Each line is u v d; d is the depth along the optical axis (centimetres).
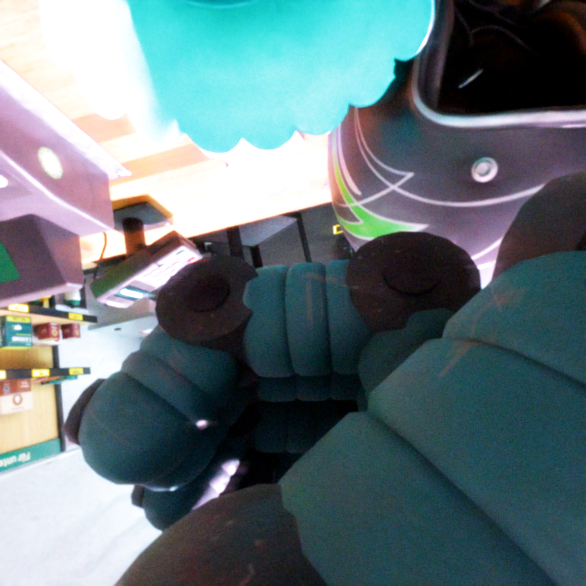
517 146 21.5
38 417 172.4
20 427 162.1
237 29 28.7
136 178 48.9
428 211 25.5
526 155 21.4
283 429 7.1
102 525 185.7
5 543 143.9
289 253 406.1
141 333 263.7
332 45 26.2
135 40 24.3
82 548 168.7
